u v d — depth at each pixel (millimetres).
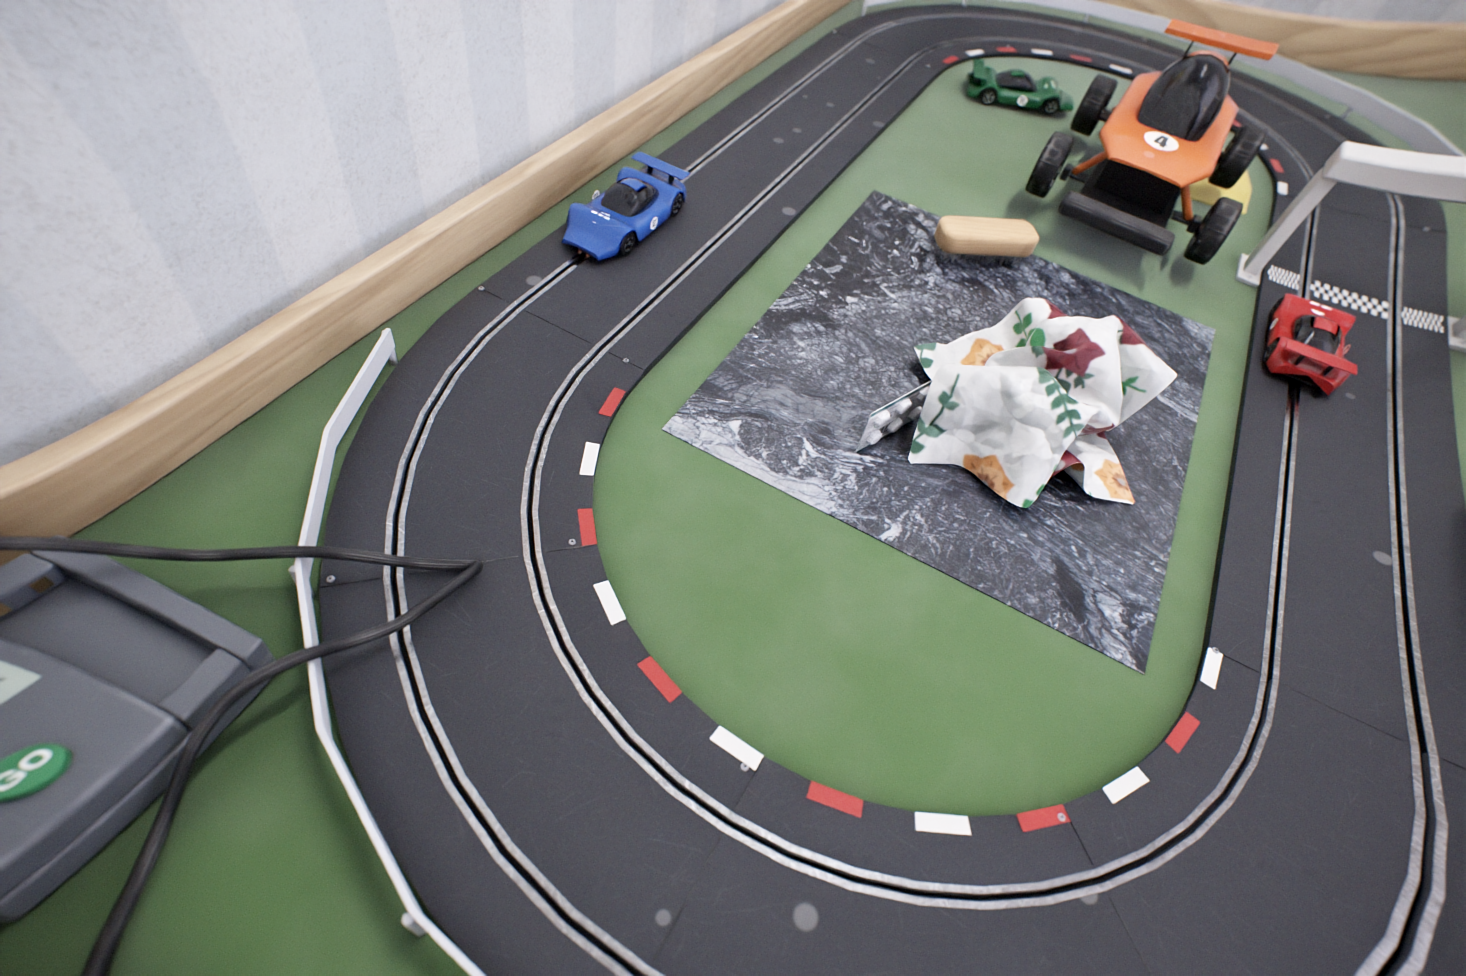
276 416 517
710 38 889
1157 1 1200
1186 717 461
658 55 810
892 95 932
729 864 377
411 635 427
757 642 462
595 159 733
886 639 475
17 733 342
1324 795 443
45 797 328
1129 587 525
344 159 527
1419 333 754
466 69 586
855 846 390
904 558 516
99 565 398
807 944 360
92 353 442
